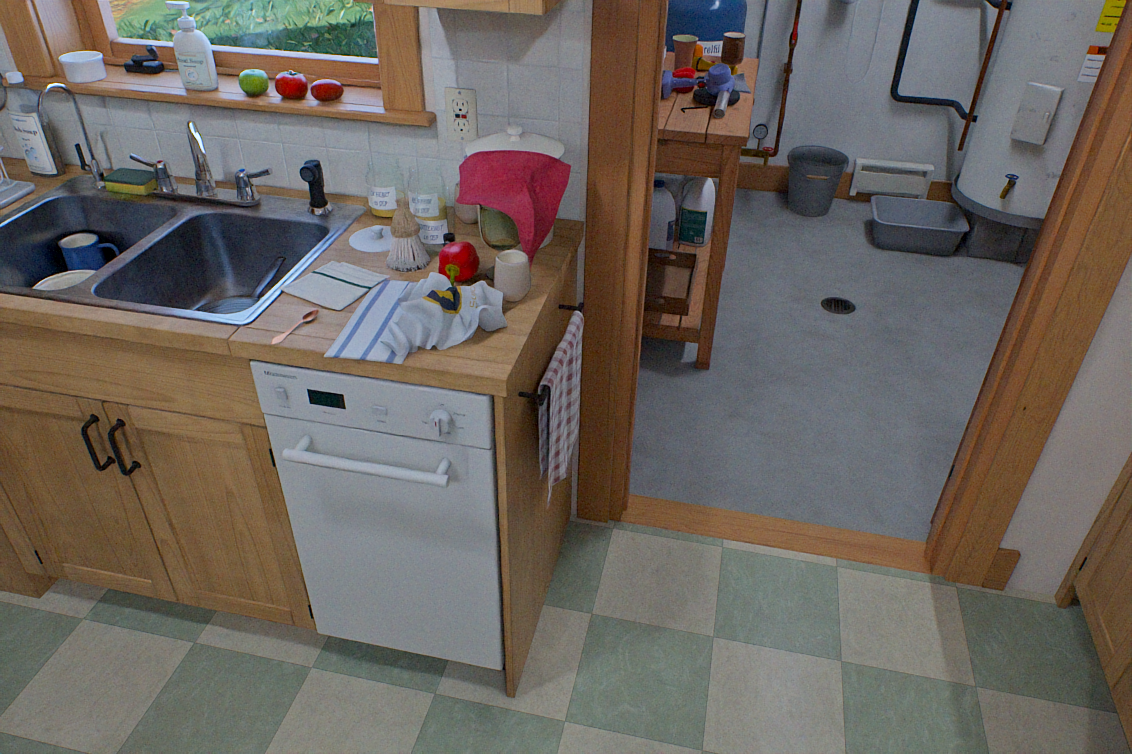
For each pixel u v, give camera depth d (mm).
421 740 1832
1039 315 1767
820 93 4000
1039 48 3231
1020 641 2071
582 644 2041
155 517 1821
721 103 2580
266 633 2052
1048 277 1719
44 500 1887
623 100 1683
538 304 1565
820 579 2221
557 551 2241
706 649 2036
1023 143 3404
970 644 2061
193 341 1473
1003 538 2120
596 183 1796
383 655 2006
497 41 1682
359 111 1794
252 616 1959
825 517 2408
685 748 1827
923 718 1895
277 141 1919
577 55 1663
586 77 1690
